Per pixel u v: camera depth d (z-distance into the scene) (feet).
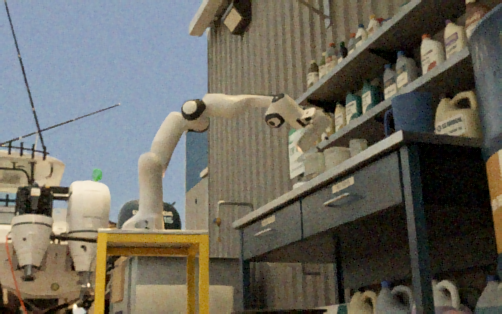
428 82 8.194
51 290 29.614
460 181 6.575
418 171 6.272
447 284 6.392
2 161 39.281
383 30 9.156
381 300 7.233
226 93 19.452
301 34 14.299
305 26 14.223
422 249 6.034
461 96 7.780
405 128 6.984
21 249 27.244
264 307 15.242
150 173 9.484
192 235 8.939
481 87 5.047
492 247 7.656
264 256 10.037
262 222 9.901
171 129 9.839
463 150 6.608
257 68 17.036
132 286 13.862
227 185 18.617
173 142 9.848
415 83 8.291
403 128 7.002
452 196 6.487
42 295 29.677
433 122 9.461
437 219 7.198
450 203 6.454
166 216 15.862
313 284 12.705
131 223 9.355
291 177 14.106
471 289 7.257
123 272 14.980
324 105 11.831
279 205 9.105
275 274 14.621
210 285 14.182
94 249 28.061
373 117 9.447
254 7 17.651
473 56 5.246
